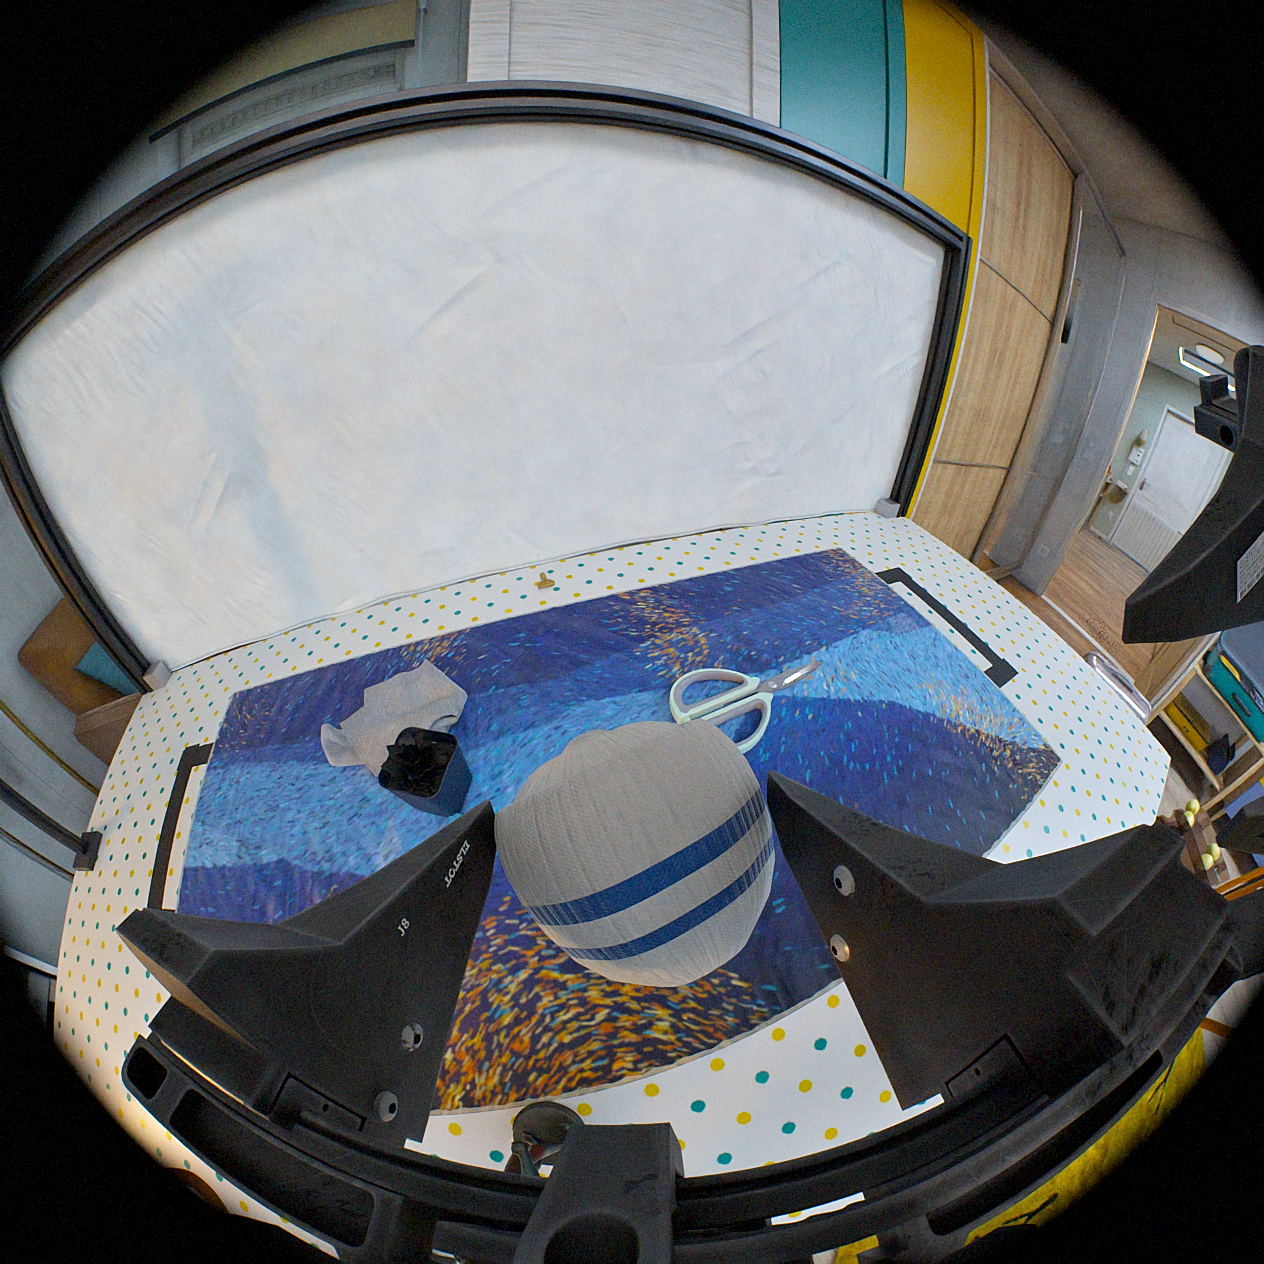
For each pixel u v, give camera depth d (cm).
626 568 60.5
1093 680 41.4
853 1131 11.6
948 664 45.2
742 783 9.1
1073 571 226.0
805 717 39.9
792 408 58.1
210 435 28.0
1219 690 58.3
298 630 50.0
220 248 14.8
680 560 62.3
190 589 37.5
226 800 28.2
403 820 30.6
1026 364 92.6
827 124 31.3
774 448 62.0
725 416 56.0
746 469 63.8
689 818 7.8
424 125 15.6
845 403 60.2
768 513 71.7
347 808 30.6
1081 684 41.1
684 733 9.1
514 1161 8.5
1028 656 46.2
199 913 18.3
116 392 16.2
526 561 60.5
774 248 38.5
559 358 42.4
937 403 60.9
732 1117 14.1
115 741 51.3
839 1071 15.6
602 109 18.6
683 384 50.3
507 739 37.9
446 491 48.7
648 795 7.9
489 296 34.2
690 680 42.5
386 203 21.5
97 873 14.6
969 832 28.3
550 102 16.8
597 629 50.1
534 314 37.4
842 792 33.2
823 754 36.5
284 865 25.0
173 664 41.2
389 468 43.1
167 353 18.4
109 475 20.9
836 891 6.0
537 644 48.0
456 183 23.0
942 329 50.8
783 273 41.3
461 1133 12.0
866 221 36.1
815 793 7.7
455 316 34.4
